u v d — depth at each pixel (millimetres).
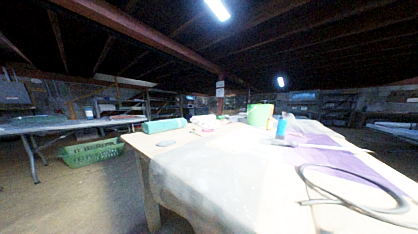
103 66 2471
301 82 3465
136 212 731
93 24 913
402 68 2178
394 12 964
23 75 2273
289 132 557
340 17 925
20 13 1051
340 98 3816
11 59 2109
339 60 1931
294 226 122
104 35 1353
